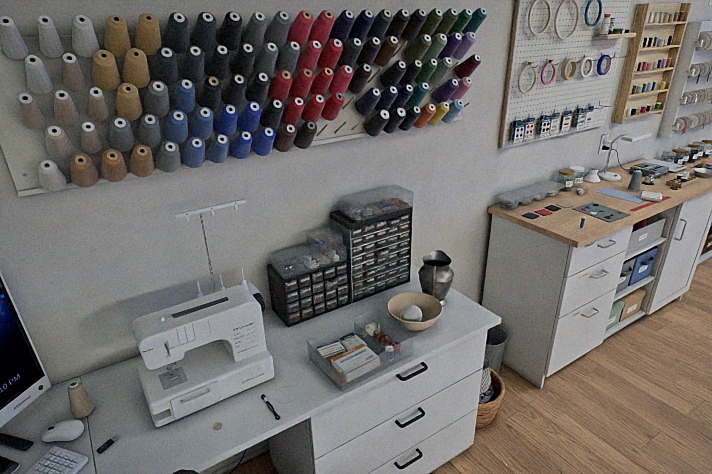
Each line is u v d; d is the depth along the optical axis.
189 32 1.374
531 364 2.489
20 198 1.303
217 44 1.428
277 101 1.491
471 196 2.353
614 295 2.521
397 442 1.776
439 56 1.859
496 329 2.596
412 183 2.099
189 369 1.442
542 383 2.468
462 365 1.833
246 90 1.494
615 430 2.226
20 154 1.256
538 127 2.378
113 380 1.549
